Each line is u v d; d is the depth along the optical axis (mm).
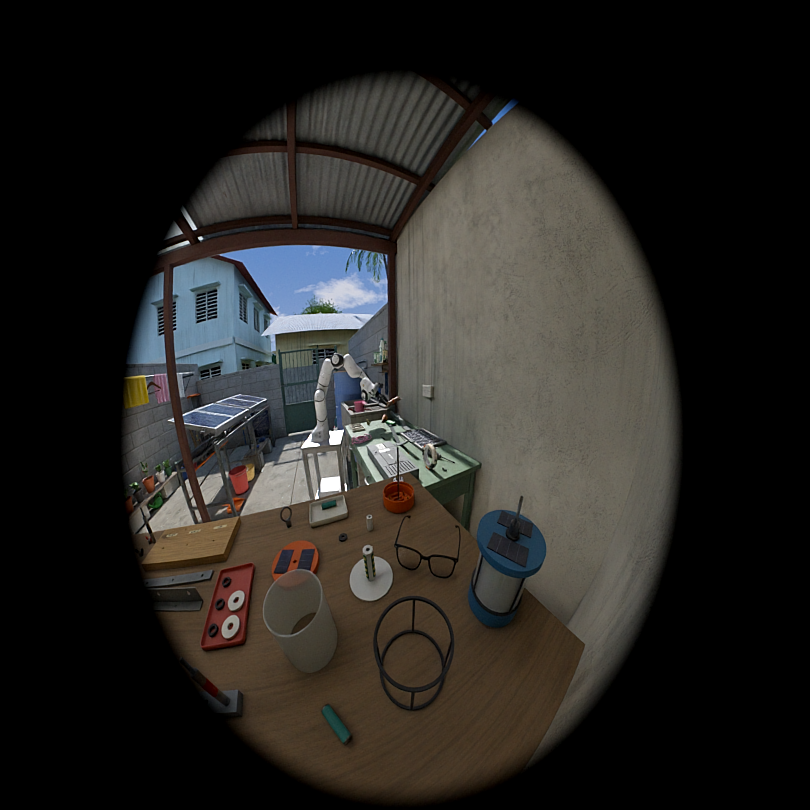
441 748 114
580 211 320
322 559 377
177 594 174
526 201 490
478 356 963
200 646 137
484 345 911
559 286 491
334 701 157
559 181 336
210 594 227
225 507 1704
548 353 599
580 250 375
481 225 740
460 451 1192
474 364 1000
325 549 403
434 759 104
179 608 167
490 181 600
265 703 127
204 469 2477
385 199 1194
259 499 1950
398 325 1822
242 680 138
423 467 1013
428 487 860
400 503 518
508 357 787
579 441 522
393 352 1884
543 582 673
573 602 516
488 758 93
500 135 441
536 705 125
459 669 196
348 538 440
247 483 2090
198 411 1504
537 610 243
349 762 98
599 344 403
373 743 120
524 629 223
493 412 922
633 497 280
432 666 205
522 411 759
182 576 220
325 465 2850
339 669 196
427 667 204
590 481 486
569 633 186
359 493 616
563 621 547
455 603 292
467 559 377
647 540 133
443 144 692
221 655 151
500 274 726
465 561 373
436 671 198
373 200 1178
